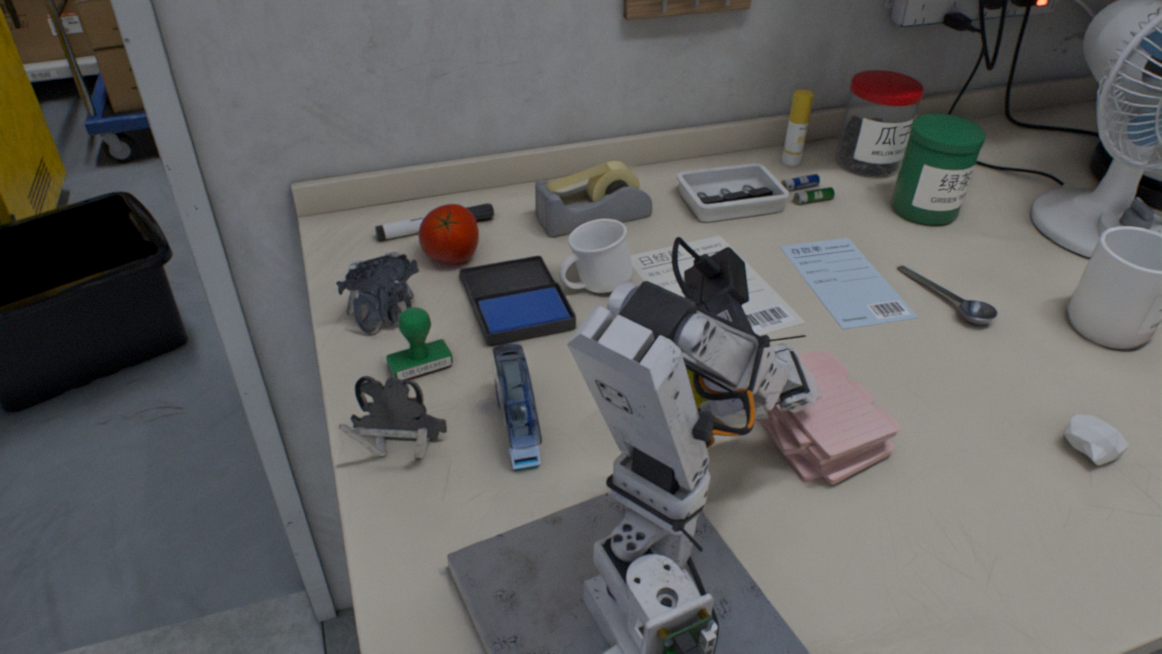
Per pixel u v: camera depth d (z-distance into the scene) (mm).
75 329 1796
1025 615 578
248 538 1572
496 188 1023
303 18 844
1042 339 817
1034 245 949
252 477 1688
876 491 663
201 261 958
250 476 1690
